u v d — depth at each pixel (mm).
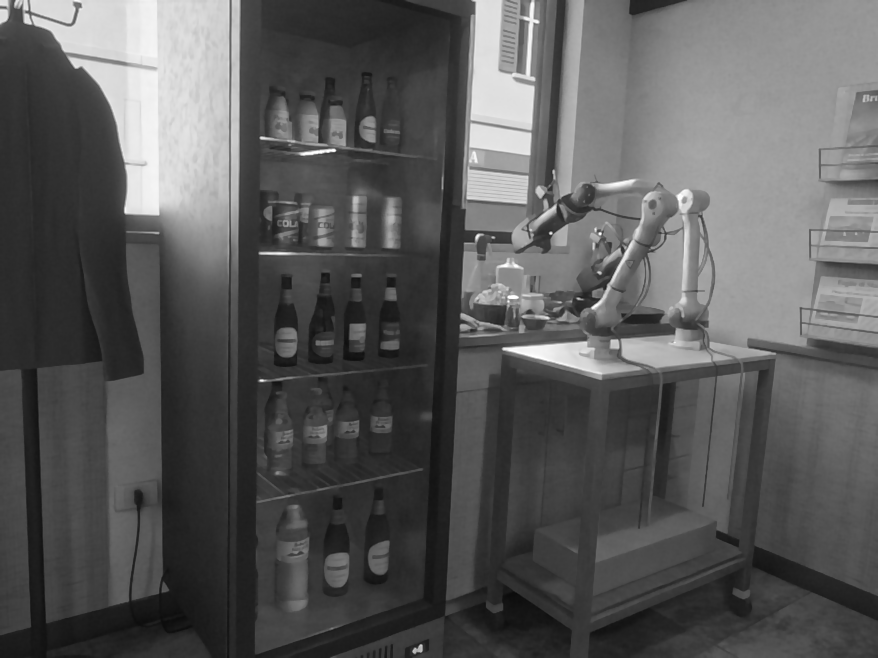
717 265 2671
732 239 2616
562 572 1985
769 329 2517
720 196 2648
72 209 1470
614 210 3039
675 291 2826
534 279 2617
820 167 2271
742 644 2090
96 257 1505
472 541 2095
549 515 2285
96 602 1967
